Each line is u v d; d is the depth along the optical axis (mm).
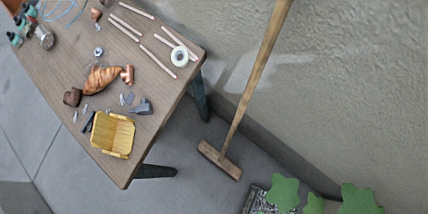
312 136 709
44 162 1375
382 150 467
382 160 500
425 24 193
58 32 707
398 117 346
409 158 402
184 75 658
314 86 482
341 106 464
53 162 1377
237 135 1437
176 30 757
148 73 660
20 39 687
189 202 1334
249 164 1392
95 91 629
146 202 1330
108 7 727
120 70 647
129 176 587
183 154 1407
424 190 437
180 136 1436
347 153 621
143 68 665
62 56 681
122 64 669
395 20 225
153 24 703
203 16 563
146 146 607
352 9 265
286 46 441
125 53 678
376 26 255
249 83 506
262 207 1016
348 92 410
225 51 647
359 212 400
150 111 605
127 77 631
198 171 1382
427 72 233
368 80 343
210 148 1310
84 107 634
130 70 639
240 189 1354
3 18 1742
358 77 357
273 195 618
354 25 283
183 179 1369
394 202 635
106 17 716
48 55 684
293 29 387
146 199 1334
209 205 1330
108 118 579
